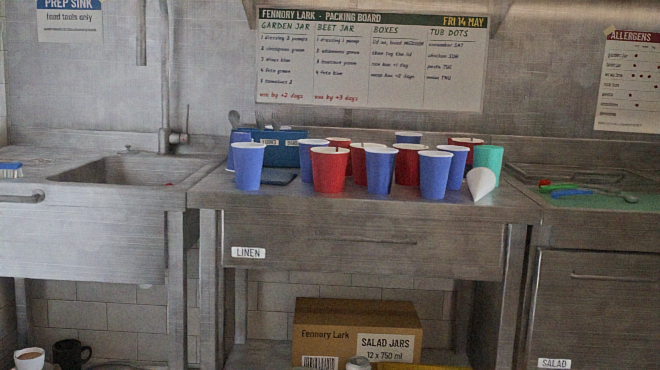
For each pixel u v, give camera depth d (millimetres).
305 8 1758
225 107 1833
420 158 1337
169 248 1363
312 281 1935
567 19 1754
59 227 1345
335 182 1342
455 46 1768
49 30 1803
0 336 1886
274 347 1882
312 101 1811
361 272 1391
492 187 1396
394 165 1360
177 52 1807
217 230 1378
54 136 1852
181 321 1395
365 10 1754
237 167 1339
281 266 1371
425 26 1760
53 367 1764
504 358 1397
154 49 1807
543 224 1303
